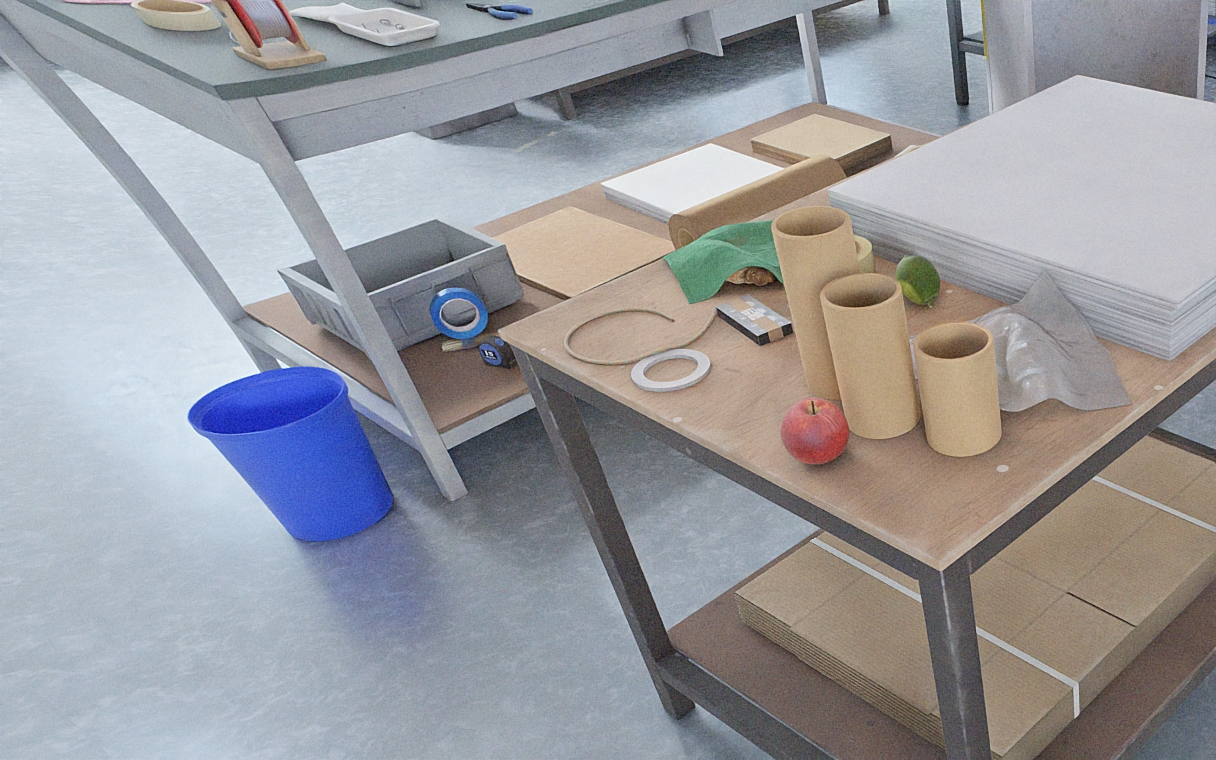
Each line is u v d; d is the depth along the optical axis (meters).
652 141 4.134
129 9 2.134
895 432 1.227
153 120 4.283
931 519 1.114
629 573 1.721
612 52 2.469
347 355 2.618
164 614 2.198
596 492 1.615
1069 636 1.729
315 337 2.688
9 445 2.650
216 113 1.959
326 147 2.123
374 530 2.381
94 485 2.532
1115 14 2.688
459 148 4.132
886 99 4.415
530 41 2.203
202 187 3.838
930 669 1.685
